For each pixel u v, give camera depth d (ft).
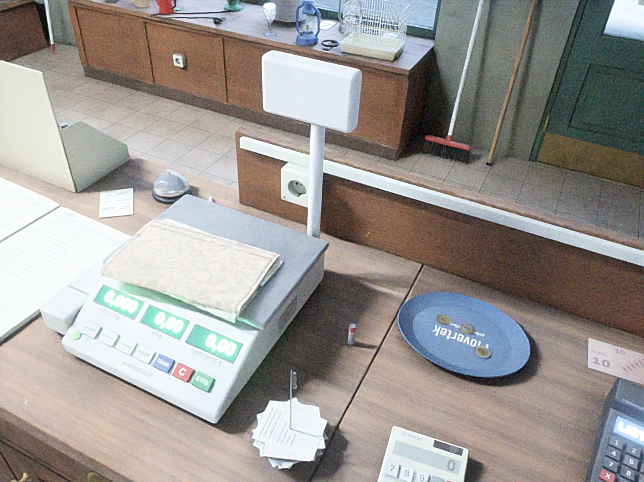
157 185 3.828
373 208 3.390
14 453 3.254
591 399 2.718
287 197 3.478
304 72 2.528
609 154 9.947
